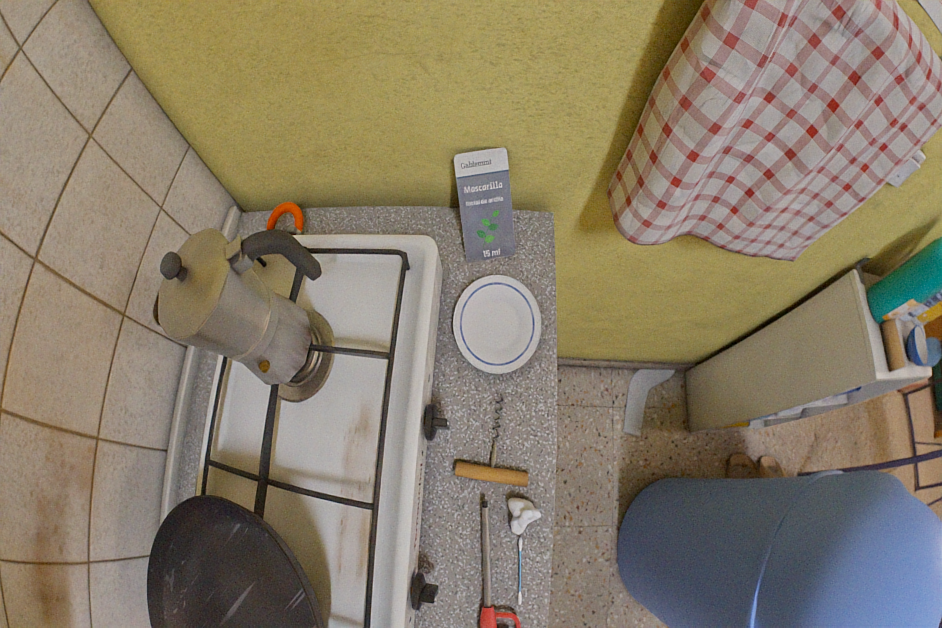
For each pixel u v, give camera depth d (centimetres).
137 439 34.0
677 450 117.8
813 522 36.3
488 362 42.7
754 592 40.6
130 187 31.5
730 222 37.7
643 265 64.8
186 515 25.8
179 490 39.5
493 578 35.8
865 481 31.8
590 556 108.3
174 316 19.9
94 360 27.5
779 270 57.7
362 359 38.2
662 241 41.7
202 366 45.8
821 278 56.6
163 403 39.6
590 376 129.4
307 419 36.2
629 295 76.9
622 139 39.2
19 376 16.1
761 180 30.4
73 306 24.2
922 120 13.0
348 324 39.6
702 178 32.3
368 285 41.1
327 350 34.5
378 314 39.9
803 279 58.7
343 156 46.1
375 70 33.9
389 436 35.4
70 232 22.9
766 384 77.9
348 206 56.6
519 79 34.1
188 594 25.3
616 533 110.1
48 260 20.0
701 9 19.6
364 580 30.6
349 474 34.2
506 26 28.8
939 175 20.5
